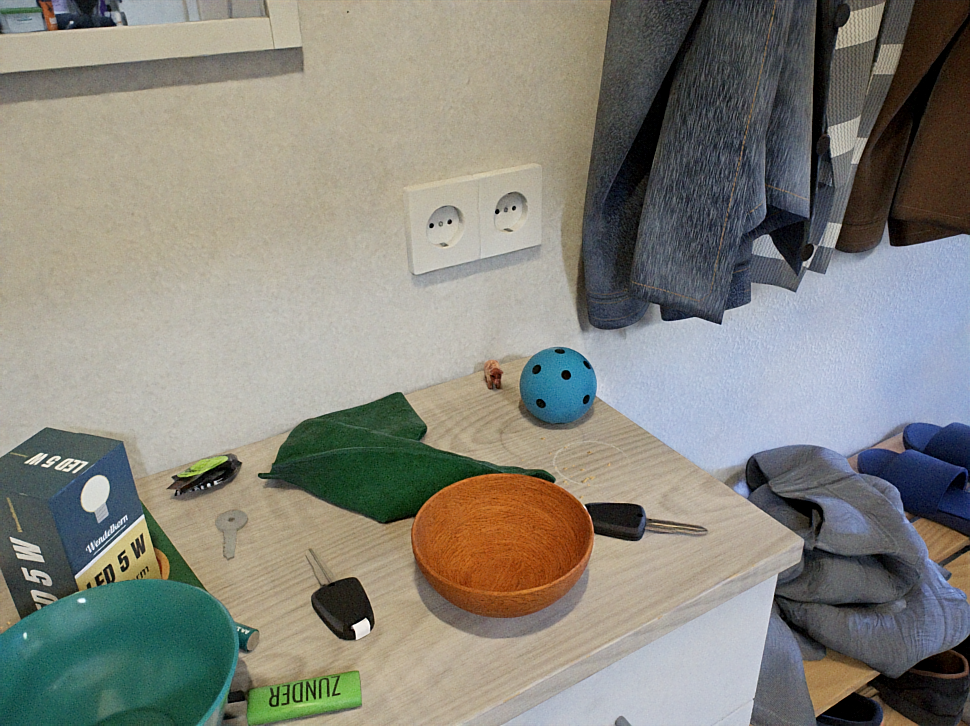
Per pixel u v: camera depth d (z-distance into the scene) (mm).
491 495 590
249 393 721
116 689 478
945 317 1324
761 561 583
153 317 650
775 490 1036
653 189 718
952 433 1271
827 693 925
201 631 474
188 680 476
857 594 957
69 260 601
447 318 802
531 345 875
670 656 591
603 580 569
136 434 682
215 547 608
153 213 618
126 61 557
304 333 726
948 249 1244
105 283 621
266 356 715
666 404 1037
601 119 722
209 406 706
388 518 623
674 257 726
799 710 884
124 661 483
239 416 725
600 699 564
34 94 549
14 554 506
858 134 911
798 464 1114
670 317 865
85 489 494
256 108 627
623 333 943
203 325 674
